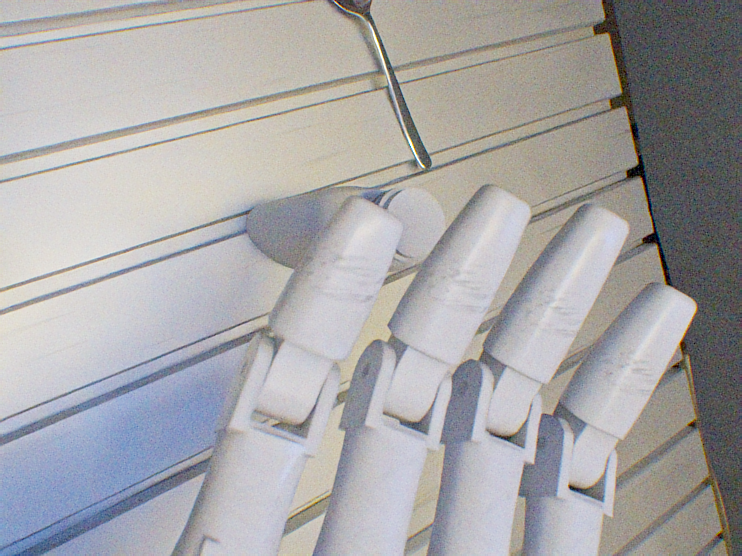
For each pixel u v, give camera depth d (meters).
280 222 0.221
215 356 0.274
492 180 0.346
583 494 0.107
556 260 0.095
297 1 0.289
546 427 0.107
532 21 0.357
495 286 0.089
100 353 0.251
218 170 0.272
